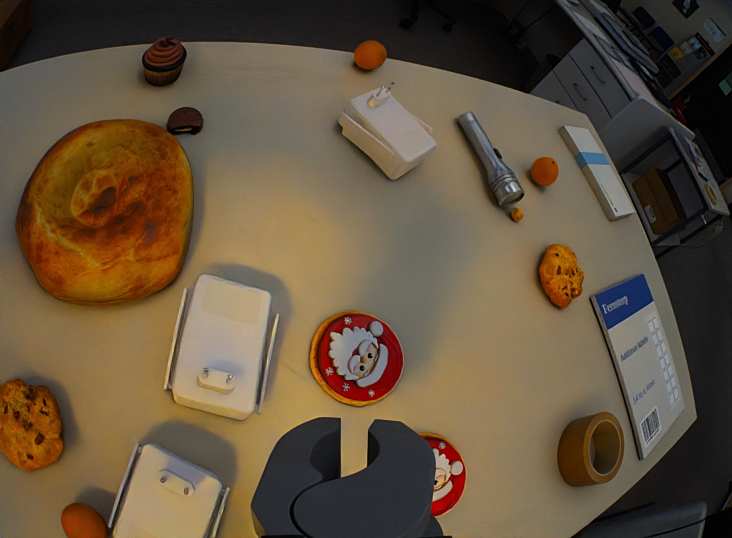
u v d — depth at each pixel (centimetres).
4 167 32.7
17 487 21.9
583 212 73.5
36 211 29.9
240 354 34.7
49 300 31.8
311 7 188.6
